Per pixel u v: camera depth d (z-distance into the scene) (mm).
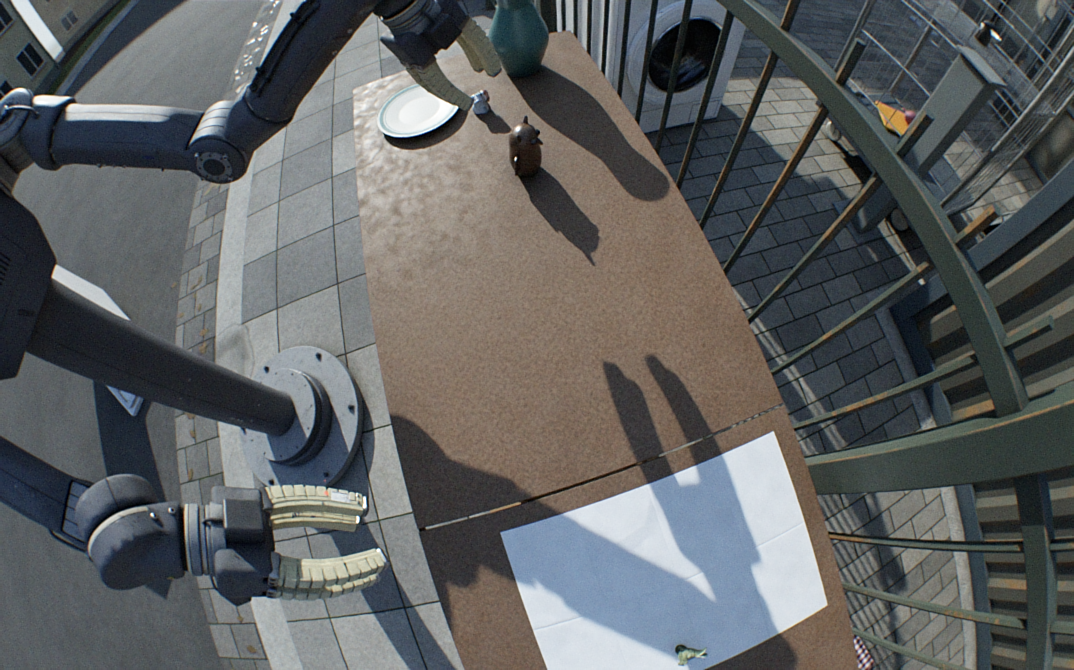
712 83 583
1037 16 1558
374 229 710
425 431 590
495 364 618
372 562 331
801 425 648
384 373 621
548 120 778
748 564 505
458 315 646
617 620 492
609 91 804
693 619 485
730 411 579
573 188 716
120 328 562
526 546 533
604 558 523
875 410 1266
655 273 656
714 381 595
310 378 1297
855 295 1417
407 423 595
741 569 504
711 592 497
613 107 786
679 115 1641
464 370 617
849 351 1345
